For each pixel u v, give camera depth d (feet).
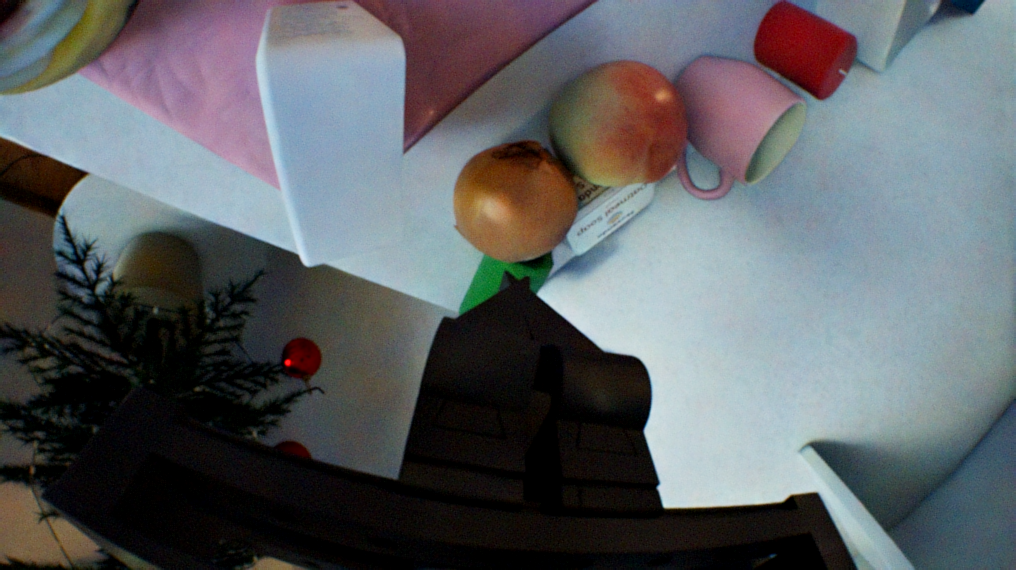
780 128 0.750
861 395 0.732
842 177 0.861
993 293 0.525
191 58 0.306
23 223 1.203
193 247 1.422
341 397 1.774
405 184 0.671
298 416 1.955
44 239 1.338
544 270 0.845
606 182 0.649
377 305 1.779
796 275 0.904
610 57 0.645
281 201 0.551
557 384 0.212
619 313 1.170
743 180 0.744
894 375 0.687
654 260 1.149
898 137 0.756
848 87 0.868
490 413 0.198
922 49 0.690
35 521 0.695
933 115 0.676
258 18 0.322
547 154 0.600
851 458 0.706
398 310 1.690
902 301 0.708
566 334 0.295
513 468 0.171
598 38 0.595
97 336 1.499
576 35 0.572
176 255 1.246
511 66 0.573
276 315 2.365
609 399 0.208
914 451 0.602
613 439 0.203
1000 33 0.473
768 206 0.984
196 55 0.308
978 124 0.568
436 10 0.436
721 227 1.054
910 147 0.729
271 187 0.521
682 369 1.028
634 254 1.188
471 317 0.279
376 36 0.227
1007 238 0.504
